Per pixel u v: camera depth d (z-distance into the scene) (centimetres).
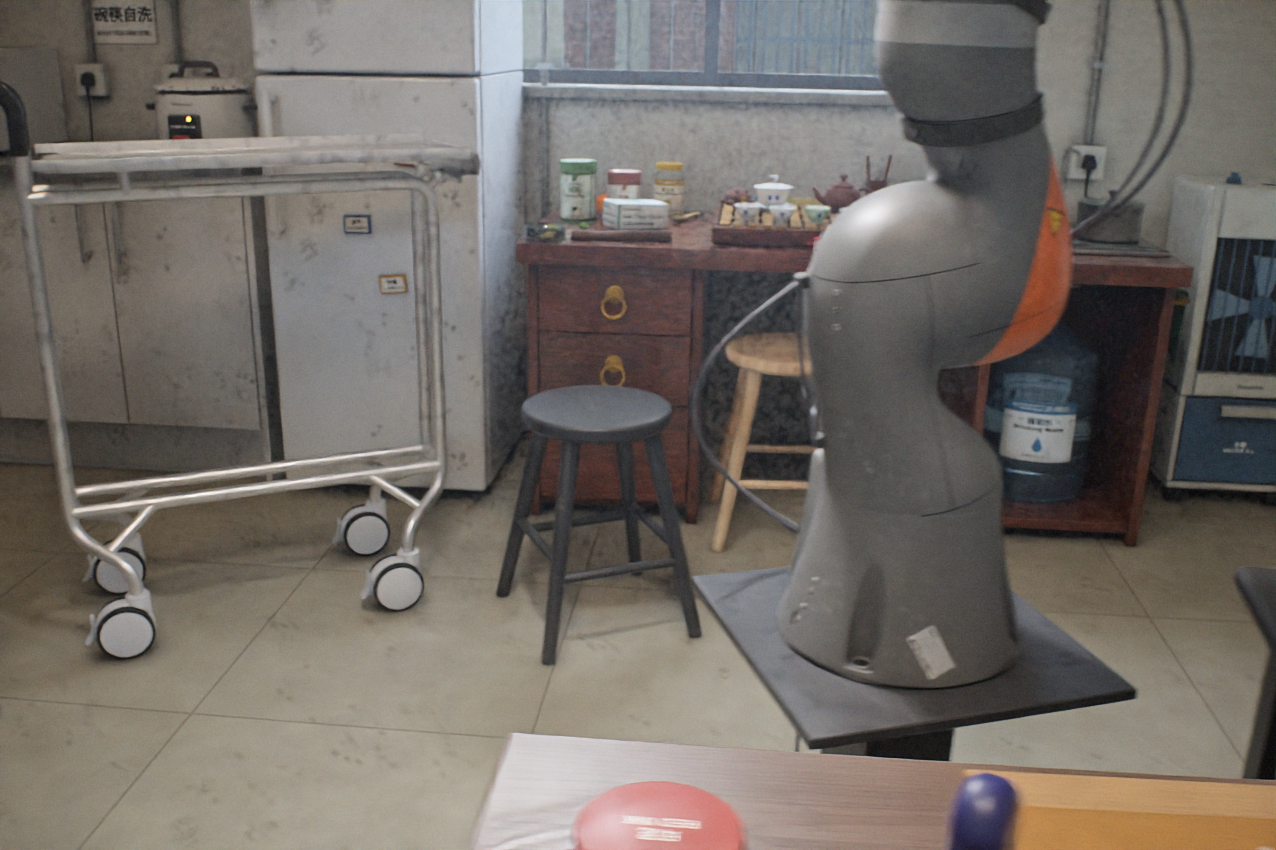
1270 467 300.9
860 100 311.6
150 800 182.1
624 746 70.9
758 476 322.8
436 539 279.1
